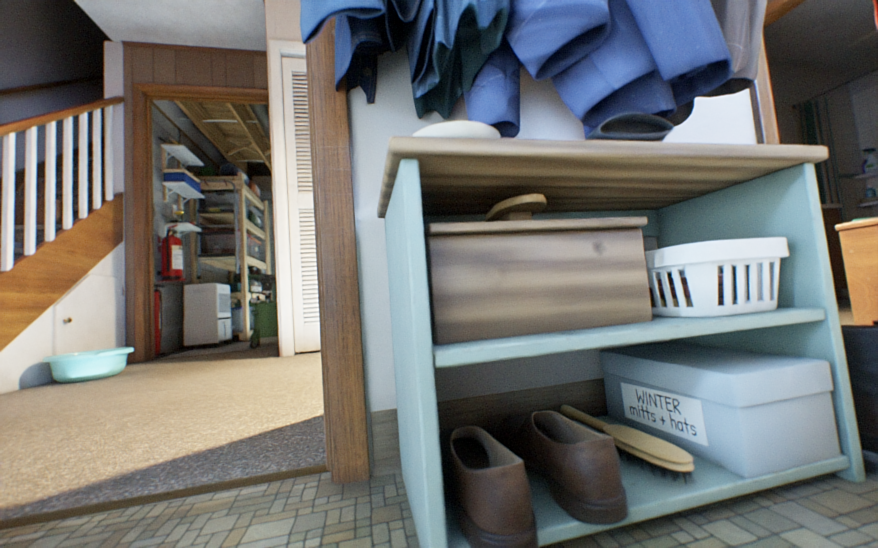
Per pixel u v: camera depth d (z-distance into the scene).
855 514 0.423
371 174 0.668
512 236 0.469
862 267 1.448
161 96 2.943
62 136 3.487
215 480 0.642
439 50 0.567
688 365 0.534
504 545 0.336
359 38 0.531
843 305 2.721
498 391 0.681
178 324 3.476
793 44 3.580
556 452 0.429
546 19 0.440
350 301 0.623
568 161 0.439
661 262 0.539
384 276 0.655
